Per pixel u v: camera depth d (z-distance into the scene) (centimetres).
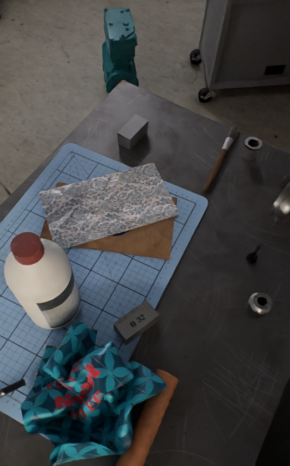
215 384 56.0
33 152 190.2
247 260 65.5
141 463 49.0
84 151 76.0
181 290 62.7
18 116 201.3
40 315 52.4
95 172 73.6
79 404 51.1
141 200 70.4
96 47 228.7
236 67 193.3
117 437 49.1
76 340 52.6
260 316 60.0
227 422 53.7
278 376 56.7
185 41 232.7
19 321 59.5
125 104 82.9
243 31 177.6
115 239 66.5
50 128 197.9
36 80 214.4
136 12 245.0
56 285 46.8
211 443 52.5
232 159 76.2
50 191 70.9
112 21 183.4
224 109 206.6
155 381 52.0
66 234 66.6
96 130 79.2
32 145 192.3
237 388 55.8
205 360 57.6
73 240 66.0
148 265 64.4
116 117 81.0
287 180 69.6
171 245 66.3
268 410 54.6
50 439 47.7
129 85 85.7
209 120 81.1
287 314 61.2
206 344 58.7
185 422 53.6
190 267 64.7
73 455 47.4
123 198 70.5
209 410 54.4
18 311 60.2
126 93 84.5
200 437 52.8
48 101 207.0
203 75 219.0
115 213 68.9
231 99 210.3
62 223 67.7
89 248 65.6
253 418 54.1
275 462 95.4
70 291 51.4
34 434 52.7
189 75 218.8
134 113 81.7
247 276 64.2
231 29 176.2
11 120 199.9
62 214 68.6
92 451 48.5
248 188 72.8
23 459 51.3
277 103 209.2
